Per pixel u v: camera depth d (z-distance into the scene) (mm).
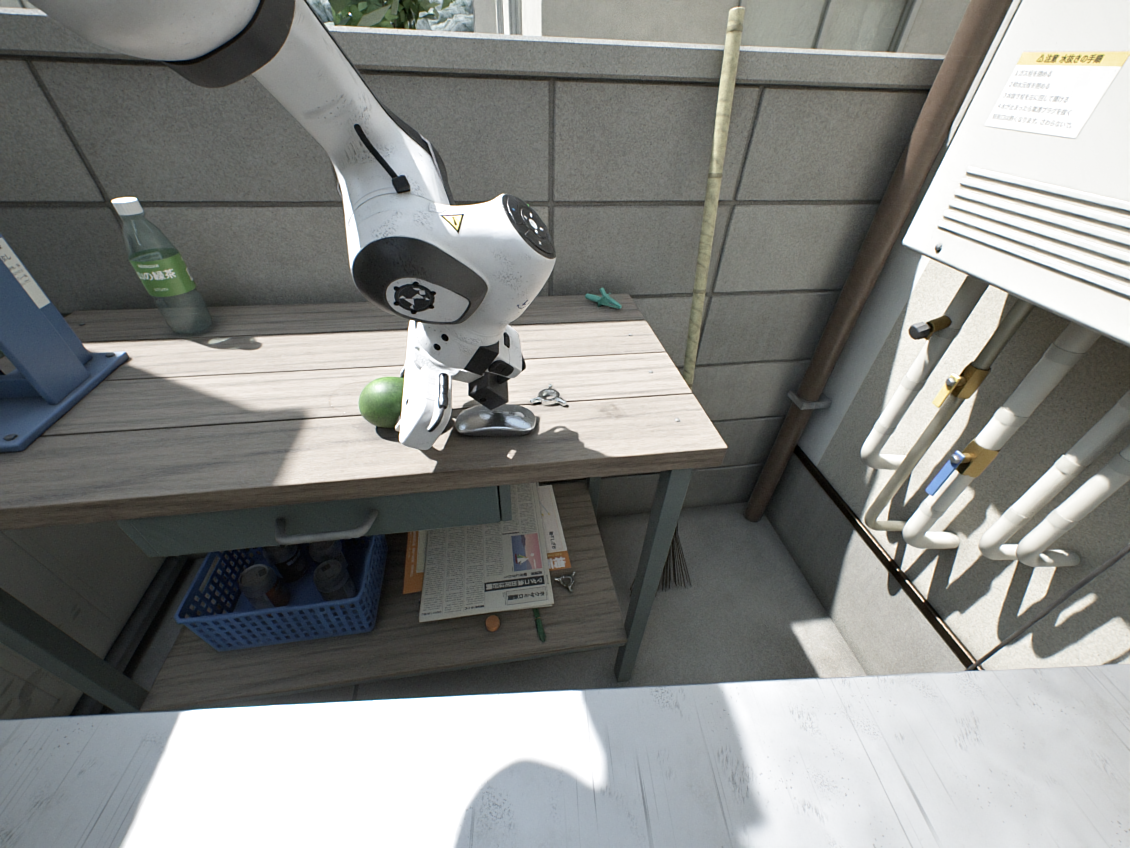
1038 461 774
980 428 863
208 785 328
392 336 829
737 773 344
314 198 826
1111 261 489
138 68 684
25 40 641
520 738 357
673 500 707
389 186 369
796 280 1087
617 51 749
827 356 1146
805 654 1221
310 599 1044
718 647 1228
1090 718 382
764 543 1500
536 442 614
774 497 1531
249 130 750
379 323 866
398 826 314
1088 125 500
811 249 1041
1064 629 756
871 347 1098
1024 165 561
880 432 928
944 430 933
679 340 1144
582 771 342
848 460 1198
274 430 616
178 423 620
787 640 1249
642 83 792
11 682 878
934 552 975
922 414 978
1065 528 641
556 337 847
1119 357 664
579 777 339
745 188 932
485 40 715
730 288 1073
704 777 341
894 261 1018
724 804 329
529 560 1012
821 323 1180
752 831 318
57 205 779
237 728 356
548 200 891
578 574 1121
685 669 1181
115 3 192
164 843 304
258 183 798
